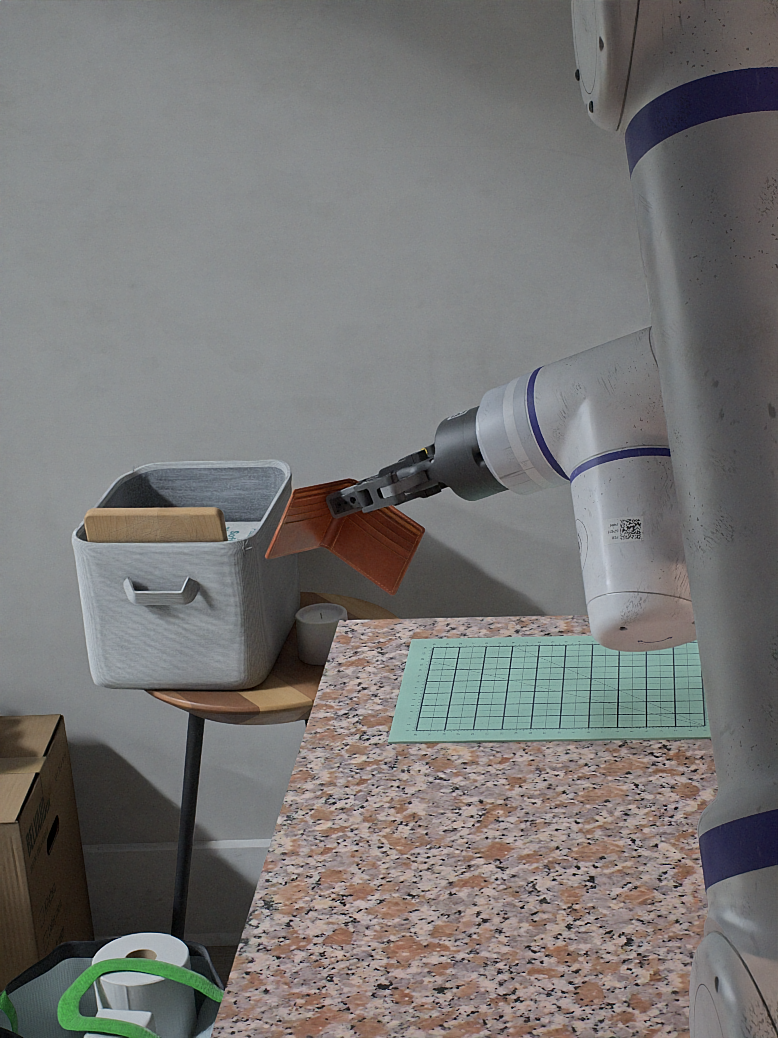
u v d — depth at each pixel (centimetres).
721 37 124.1
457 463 188.0
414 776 192.0
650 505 175.2
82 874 336.7
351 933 168.9
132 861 338.9
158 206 304.6
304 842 182.5
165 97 299.1
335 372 311.8
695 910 168.6
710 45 124.2
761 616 115.2
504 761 193.5
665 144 124.6
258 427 315.3
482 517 318.4
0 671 331.1
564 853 178.0
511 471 185.2
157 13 295.2
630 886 172.5
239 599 284.9
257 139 300.6
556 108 297.0
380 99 297.8
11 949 306.5
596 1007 157.4
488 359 310.0
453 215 302.9
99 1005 287.0
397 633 220.6
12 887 303.0
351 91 297.6
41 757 316.6
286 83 297.6
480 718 201.1
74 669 330.3
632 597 173.1
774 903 110.3
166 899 340.9
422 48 295.1
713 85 123.5
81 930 334.0
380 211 303.3
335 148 300.5
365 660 215.1
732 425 118.4
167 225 305.5
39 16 296.1
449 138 299.2
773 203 120.8
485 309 307.4
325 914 171.7
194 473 311.0
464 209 302.6
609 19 125.4
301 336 310.2
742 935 111.1
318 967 164.7
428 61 295.6
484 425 185.4
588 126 297.6
